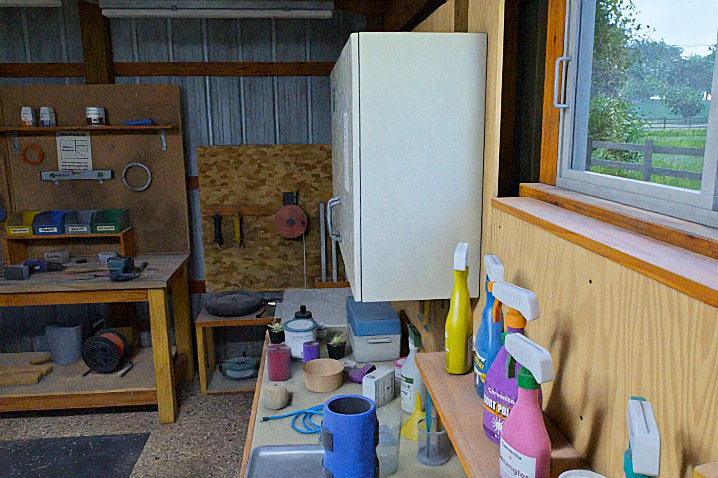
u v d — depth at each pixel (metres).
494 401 0.950
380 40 1.312
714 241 0.736
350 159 1.435
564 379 0.984
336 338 2.286
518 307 0.904
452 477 1.515
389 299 1.440
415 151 1.371
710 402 0.622
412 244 1.417
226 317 3.775
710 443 0.624
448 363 1.227
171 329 4.211
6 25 3.702
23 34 3.730
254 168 3.978
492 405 0.956
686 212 0.872
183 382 4.019
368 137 1.354
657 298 0.713
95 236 3.598
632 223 0.920
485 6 1.348
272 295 4.236
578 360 0.930
